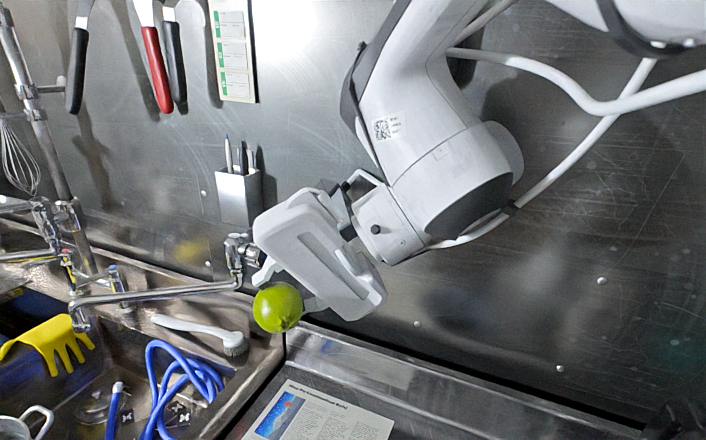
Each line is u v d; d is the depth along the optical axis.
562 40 0.394
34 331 0.782
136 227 0.828
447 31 0.256
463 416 0.620
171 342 0.779
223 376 0.754
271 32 0.511
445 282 0.582
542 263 0.509
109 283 0.815
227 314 0.794
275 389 0.680
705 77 0.149
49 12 0.649
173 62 0.531
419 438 0.607
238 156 0.626
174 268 0.841
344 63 0.492
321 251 0.423
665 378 0.515
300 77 0.524
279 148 0.590
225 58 0.547
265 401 0.656
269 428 0.610
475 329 0.600
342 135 0.538
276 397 0.664
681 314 0.470
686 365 0.496
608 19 0.141
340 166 0.562
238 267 0.615
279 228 0.385
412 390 0.640
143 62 0.618
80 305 0.571
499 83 0.434
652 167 0.413
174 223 0.771
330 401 0.662
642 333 0.499
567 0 0.156
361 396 0.675
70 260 0.862
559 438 0.564
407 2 0.239
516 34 0.407
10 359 0.720
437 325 0.626
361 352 0.648
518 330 0.570
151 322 0.830
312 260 0.425
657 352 0.503
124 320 0.832
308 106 0.539
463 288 0.574
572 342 0.545
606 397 0.563
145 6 0.544
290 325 0.439
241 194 0.604
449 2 0.222
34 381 0.761
